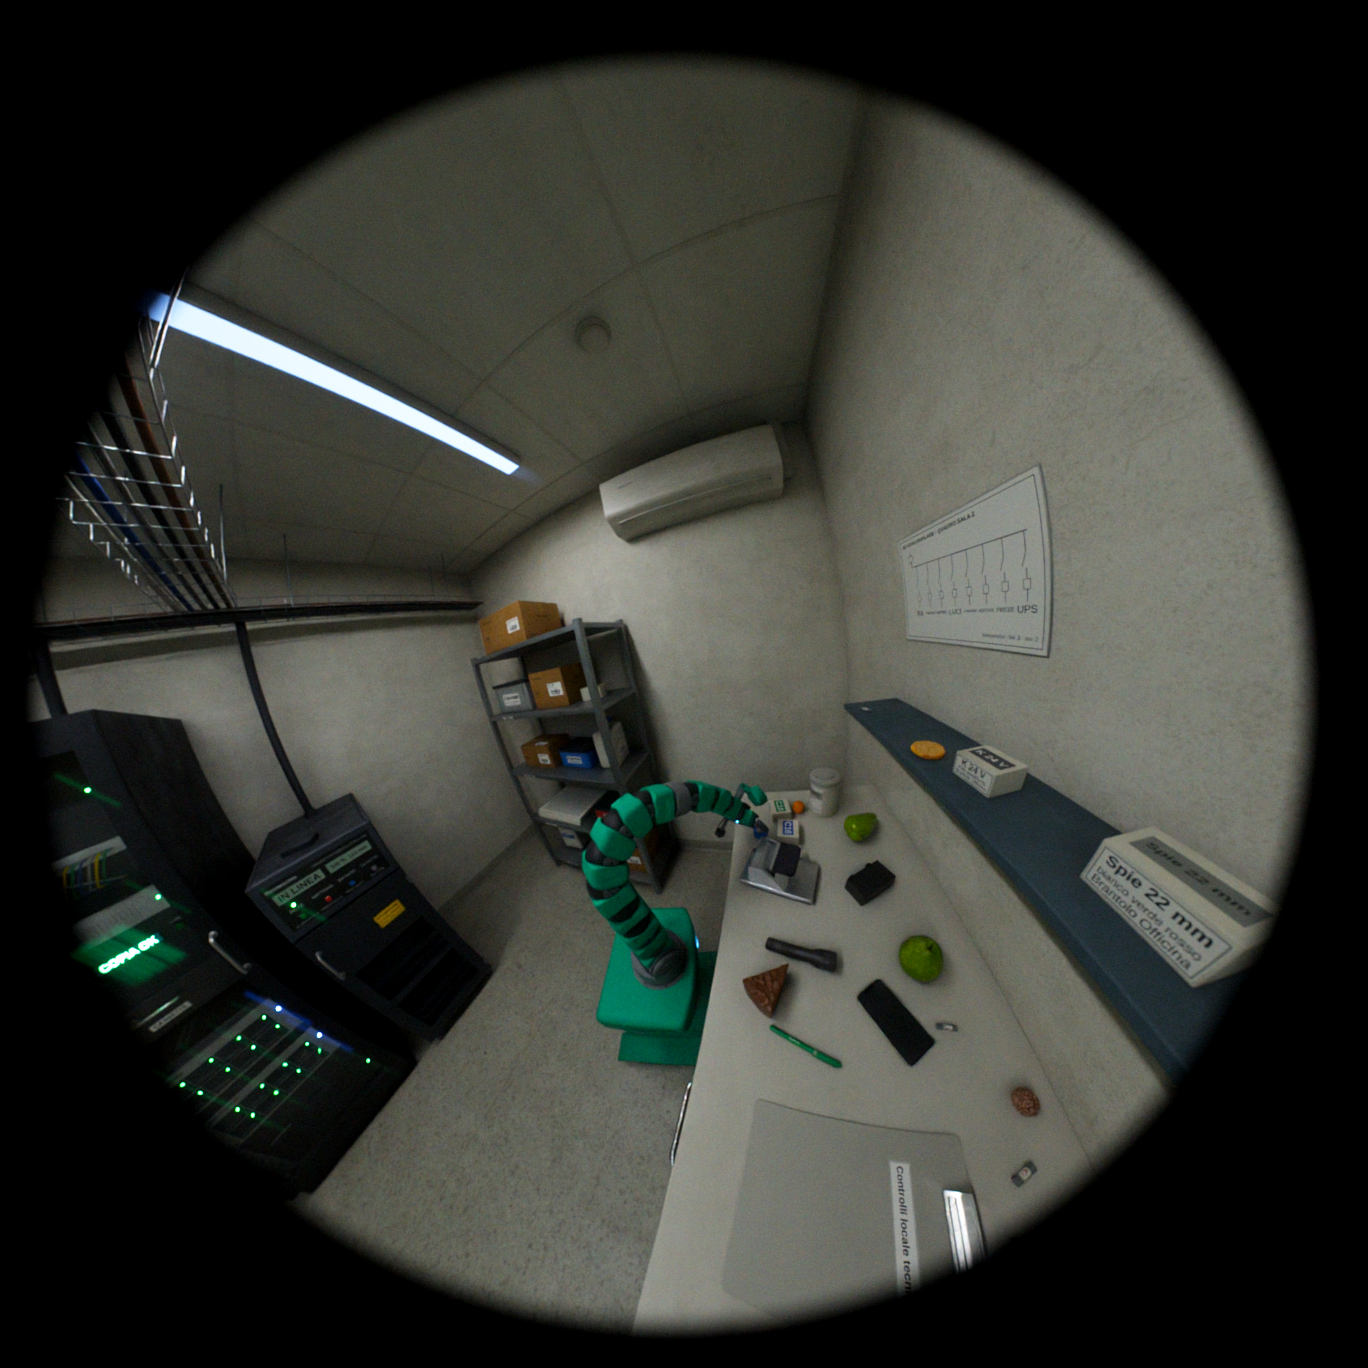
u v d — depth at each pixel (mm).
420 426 432
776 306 320
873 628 771
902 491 422
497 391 468
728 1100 161
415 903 650
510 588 1613
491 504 1040
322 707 781
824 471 802
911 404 272
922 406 252
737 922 501
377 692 1086
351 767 890
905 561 500
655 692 1465
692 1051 486
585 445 851
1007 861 141
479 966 777
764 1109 139
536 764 1503
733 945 444
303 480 348
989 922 227
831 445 663
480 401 478
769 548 1062
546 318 302
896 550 528
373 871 550
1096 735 118
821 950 356
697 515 1094
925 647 495
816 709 1200
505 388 469
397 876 626
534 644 1166
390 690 1166
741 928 482
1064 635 155
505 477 888
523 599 1599
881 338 234
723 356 501
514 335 319
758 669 1244
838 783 738
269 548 444
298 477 327
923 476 338
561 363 448
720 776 1487
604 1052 536
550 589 1503
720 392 661
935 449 276
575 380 522
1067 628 149
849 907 448
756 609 1166
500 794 1887
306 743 686
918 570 458
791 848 594
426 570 1391
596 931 1138
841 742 1198
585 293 263
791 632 1142
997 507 206
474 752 1726
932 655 471
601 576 1368
